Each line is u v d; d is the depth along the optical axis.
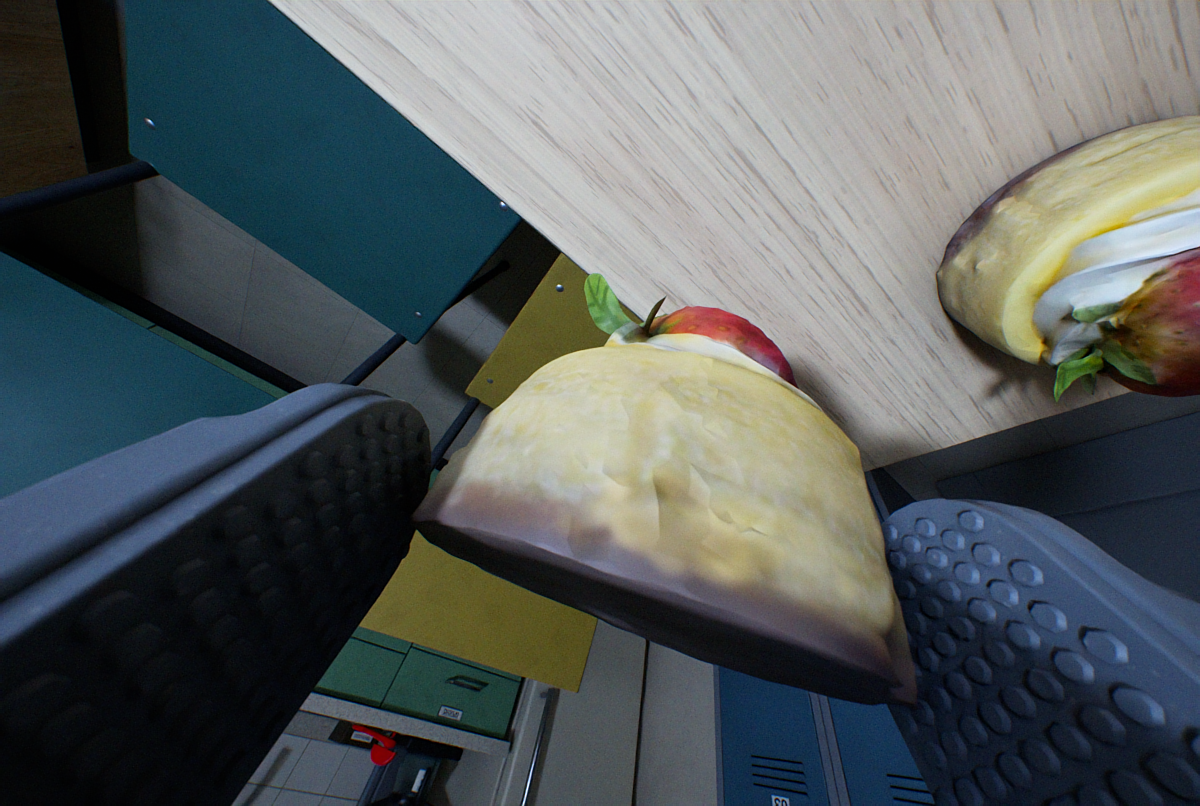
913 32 0.106
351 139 0.409
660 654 1.761
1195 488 0.865
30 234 1.178
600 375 0.054
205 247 1.100
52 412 0.348
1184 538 0.841
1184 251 0.092
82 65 0.808
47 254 1.192
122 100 0.851
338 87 0.377
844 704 0.832
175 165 0.463
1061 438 1.067
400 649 1.198
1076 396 0.175
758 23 0.109
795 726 0.869
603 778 1.357
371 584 0.056
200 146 0.442
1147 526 0.889
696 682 1.557
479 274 1.011
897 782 0.707
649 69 0.120
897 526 0.063
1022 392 0.178
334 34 0.128
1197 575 0.800
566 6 0.114
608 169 0.142
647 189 0.145
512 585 0.560
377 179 0.434
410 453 0.060
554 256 0.939
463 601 0.518
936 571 0.055
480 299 1.066
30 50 0.681
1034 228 0.111
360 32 0.126
